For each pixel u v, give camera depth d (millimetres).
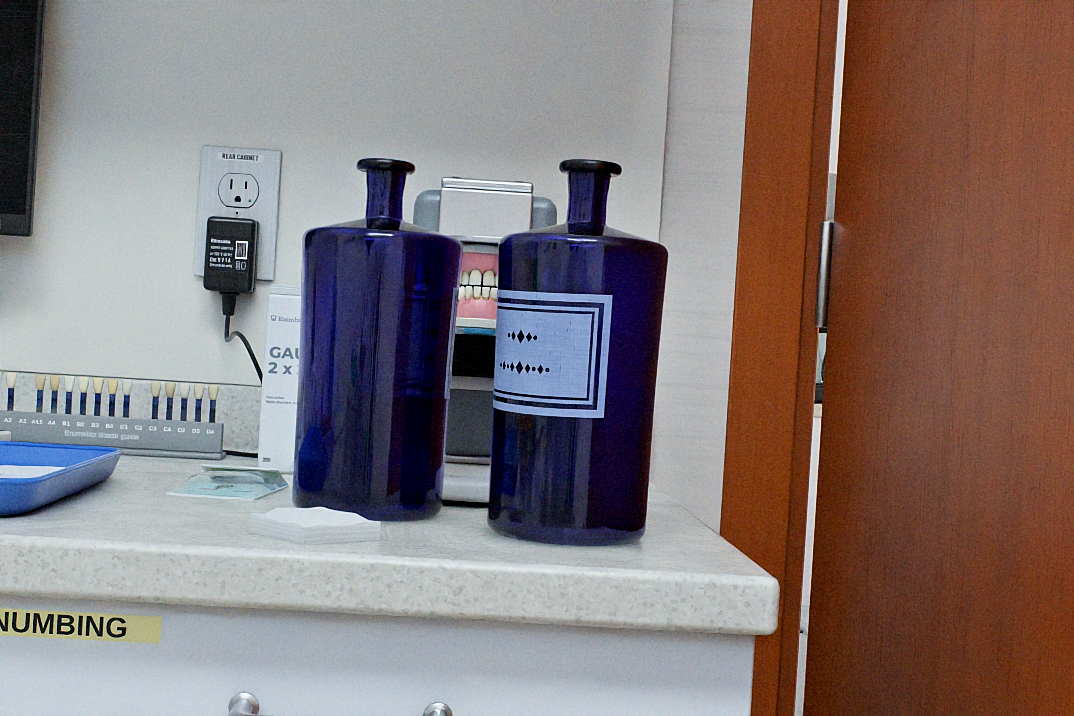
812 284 1355
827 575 1280
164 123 1315
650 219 1334
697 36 1348
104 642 774
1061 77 780
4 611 771
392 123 1323
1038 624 764
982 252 897
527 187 1136
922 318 1024
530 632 783
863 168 1237
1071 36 769
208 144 1317
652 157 1334
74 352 1313
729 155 1351
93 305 1314
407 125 1324
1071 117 761
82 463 916
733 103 1350
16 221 1248
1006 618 813
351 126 1322
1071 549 725
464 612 757
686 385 1351
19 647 772
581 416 834
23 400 1306
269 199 1314
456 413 1145
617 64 1331
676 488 1351
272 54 1318
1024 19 846
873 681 1098
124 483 1023
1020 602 793
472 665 782
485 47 1326
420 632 781
